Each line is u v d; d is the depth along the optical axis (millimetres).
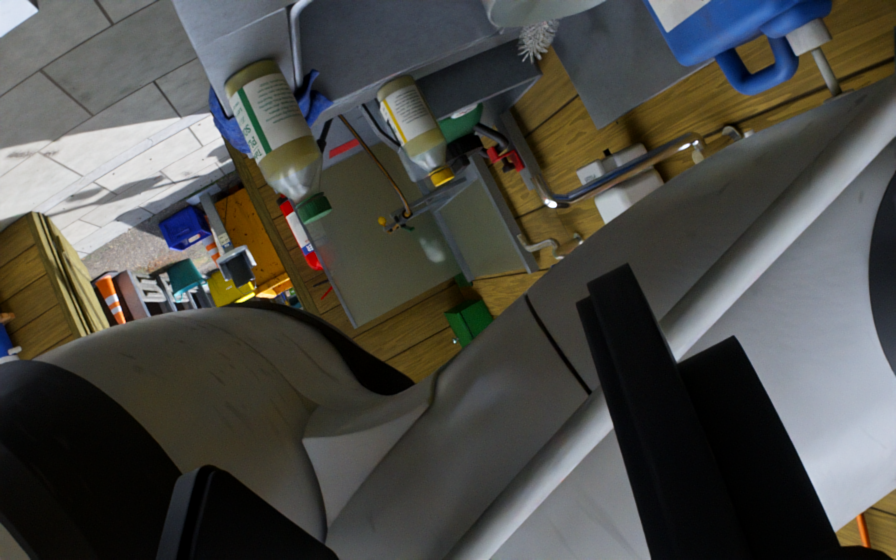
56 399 114
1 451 96
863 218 96
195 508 78
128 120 2559
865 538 886
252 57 649
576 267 155
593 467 126
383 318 3122
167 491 117
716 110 857
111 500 104
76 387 121
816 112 124
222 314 206
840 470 111
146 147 3006
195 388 150
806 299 106
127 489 109
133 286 5407
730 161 137
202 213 4973
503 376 147
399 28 1021
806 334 107
